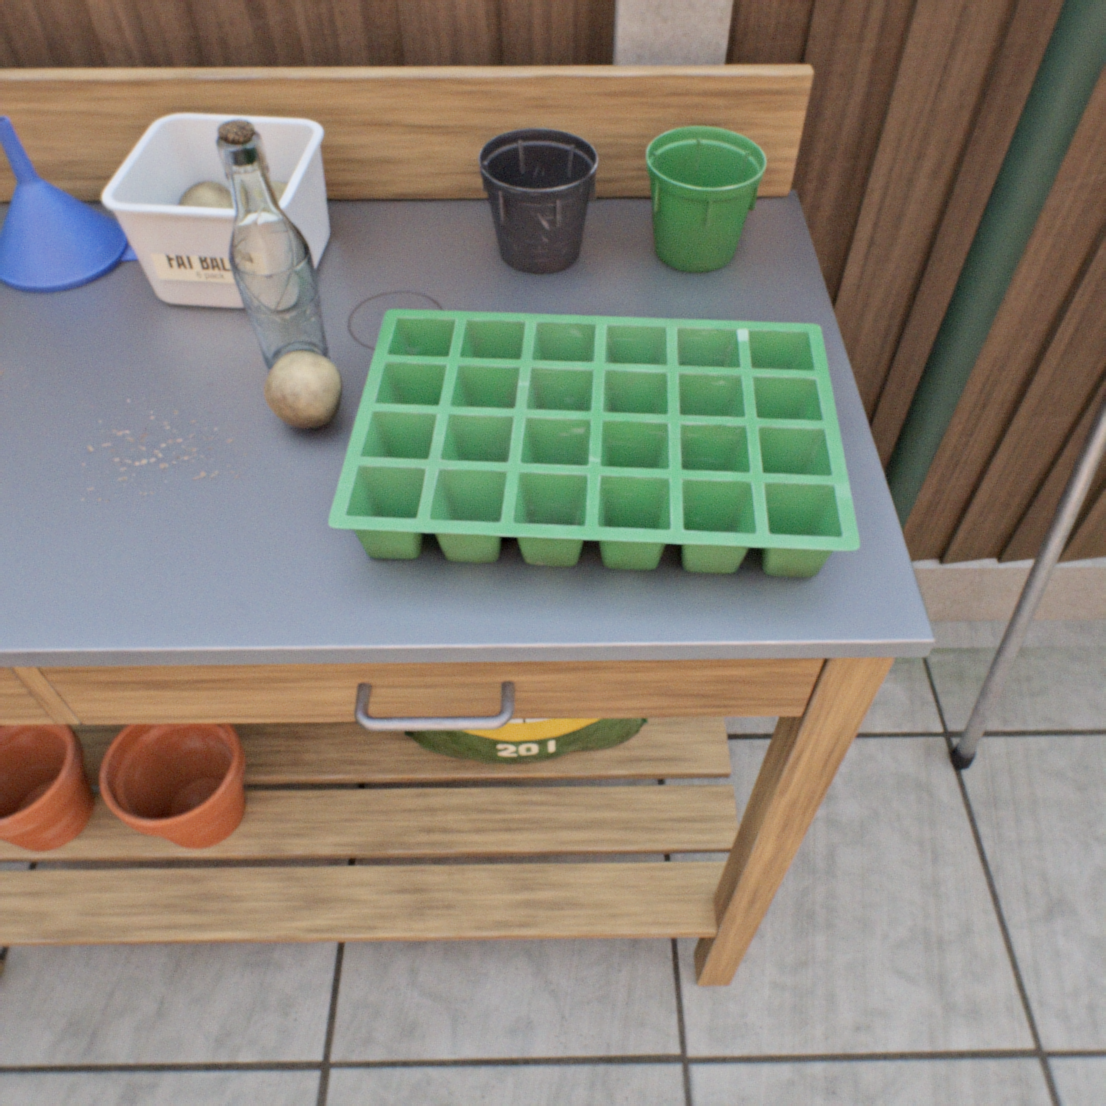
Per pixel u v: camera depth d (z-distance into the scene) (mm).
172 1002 1272
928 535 1495
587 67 839
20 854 1174
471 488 643
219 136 608
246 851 1177
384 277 846
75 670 651
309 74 831
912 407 1075
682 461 681
